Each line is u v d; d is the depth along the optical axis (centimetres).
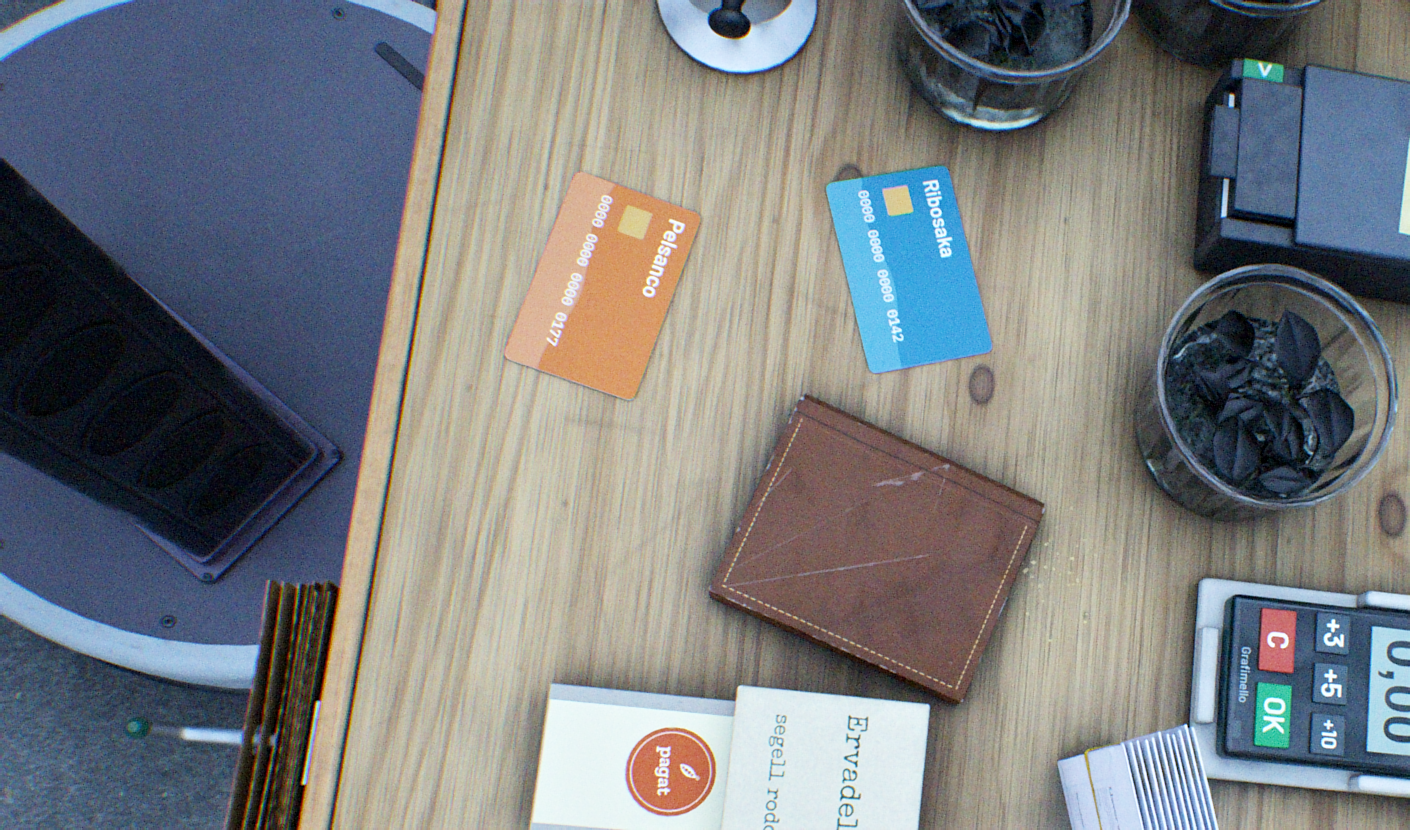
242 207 112.6
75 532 106.9
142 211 111.2
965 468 66.4
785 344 67.2
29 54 111.6
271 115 114.0
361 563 62.4
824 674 65.1
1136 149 71.8
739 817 57.1
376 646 62.0
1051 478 68.4
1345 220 67.7
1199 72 73.1
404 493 63.2
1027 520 66.1
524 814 62.0
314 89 114.9
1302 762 66.0
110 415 83.4
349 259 113.4
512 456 64.2
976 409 68.3
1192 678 68.1
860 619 64.1
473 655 62.6
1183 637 68.4
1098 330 70.0
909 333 68.2
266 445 101.8
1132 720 67.3
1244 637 66.3
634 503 64.8
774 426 66.5
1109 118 71.8
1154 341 70.4
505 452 64.2
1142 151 71.9
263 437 100.9
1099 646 67.6
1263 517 70.0
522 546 63.7
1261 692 65.8
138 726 59.8
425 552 62.9
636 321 66.0
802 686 64.9
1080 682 67.2
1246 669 66.1
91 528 107.1
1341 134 68.3
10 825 124.8
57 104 111.4
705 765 61.6
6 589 105.6
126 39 113.0
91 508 107.3
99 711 127.3
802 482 64.6
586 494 64.5
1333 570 70.2
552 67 67.3
